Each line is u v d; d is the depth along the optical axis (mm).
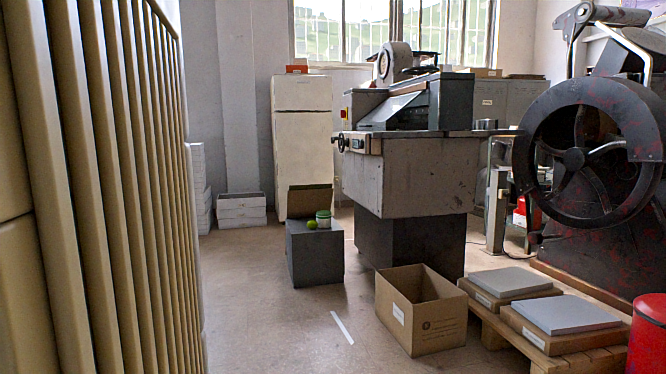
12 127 90
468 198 1903
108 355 130
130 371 156
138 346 161
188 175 360
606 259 1819
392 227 1869
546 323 1274
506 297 1522
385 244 1984
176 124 299
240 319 1717
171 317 233
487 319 1458
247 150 3621
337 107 3917
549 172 2595
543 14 4231
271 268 2340
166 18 276
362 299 1902
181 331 279
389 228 1912
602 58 1845
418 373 1325
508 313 1399
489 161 2871
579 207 1955
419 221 1891
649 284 1630
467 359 1401
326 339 1546
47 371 99
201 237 3033
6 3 87
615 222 1564
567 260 2055
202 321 392
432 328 1416
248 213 3302
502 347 1461
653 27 1935
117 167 147
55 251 99
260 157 3801
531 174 2034
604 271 1839
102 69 137
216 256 2574
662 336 1026
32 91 91
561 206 2076
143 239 179
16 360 87
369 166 1945
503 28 4254
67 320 102
